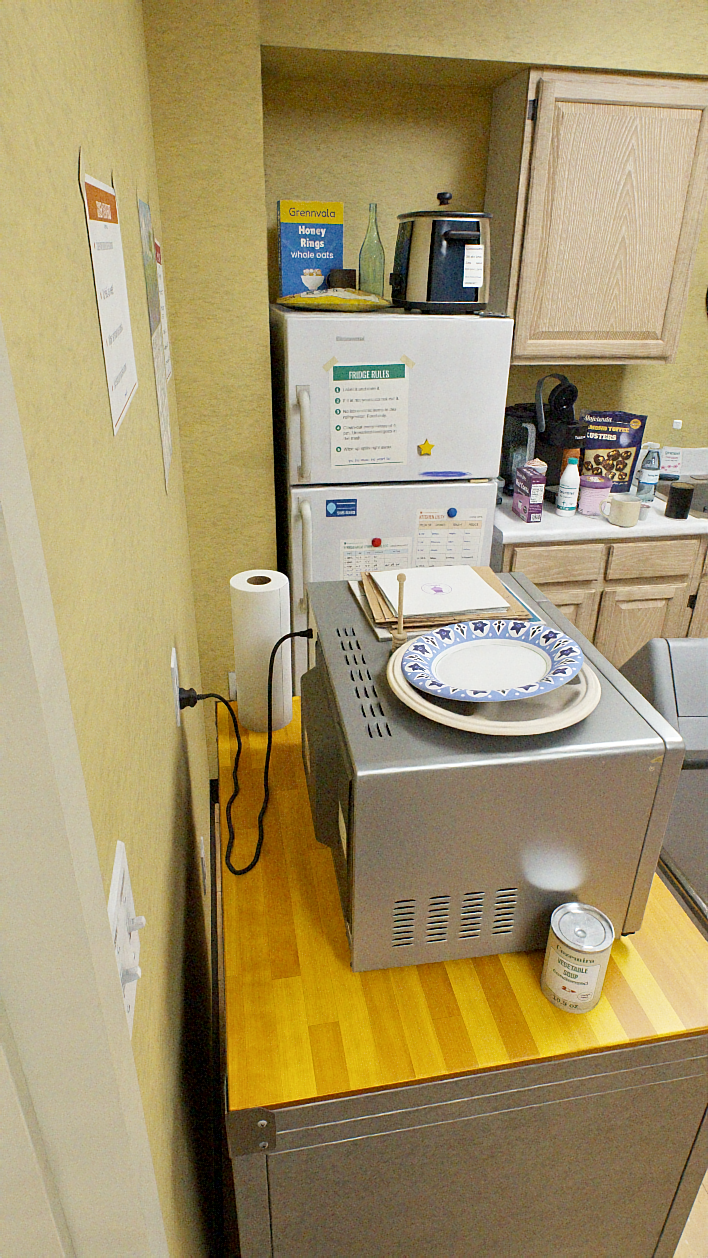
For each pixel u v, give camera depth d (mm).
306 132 2304
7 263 365
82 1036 420
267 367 1958
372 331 1928
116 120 919
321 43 1942
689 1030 839
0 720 326
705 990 885
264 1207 835
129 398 847
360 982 887
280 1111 764
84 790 405
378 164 2376
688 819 1832
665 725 836
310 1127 786
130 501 803
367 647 995
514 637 953
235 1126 759
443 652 946
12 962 387
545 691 803
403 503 2149
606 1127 894
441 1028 836
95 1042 424
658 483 2887
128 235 973
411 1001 866
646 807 839
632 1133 910
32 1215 457
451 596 1096
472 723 790
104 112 801
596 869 870
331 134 2318
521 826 821
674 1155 953
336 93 2274
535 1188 926
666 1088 880
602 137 2166
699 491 2923
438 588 1123
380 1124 806
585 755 793
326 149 2333
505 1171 896
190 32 1628
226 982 885
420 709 817
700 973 906
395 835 797
